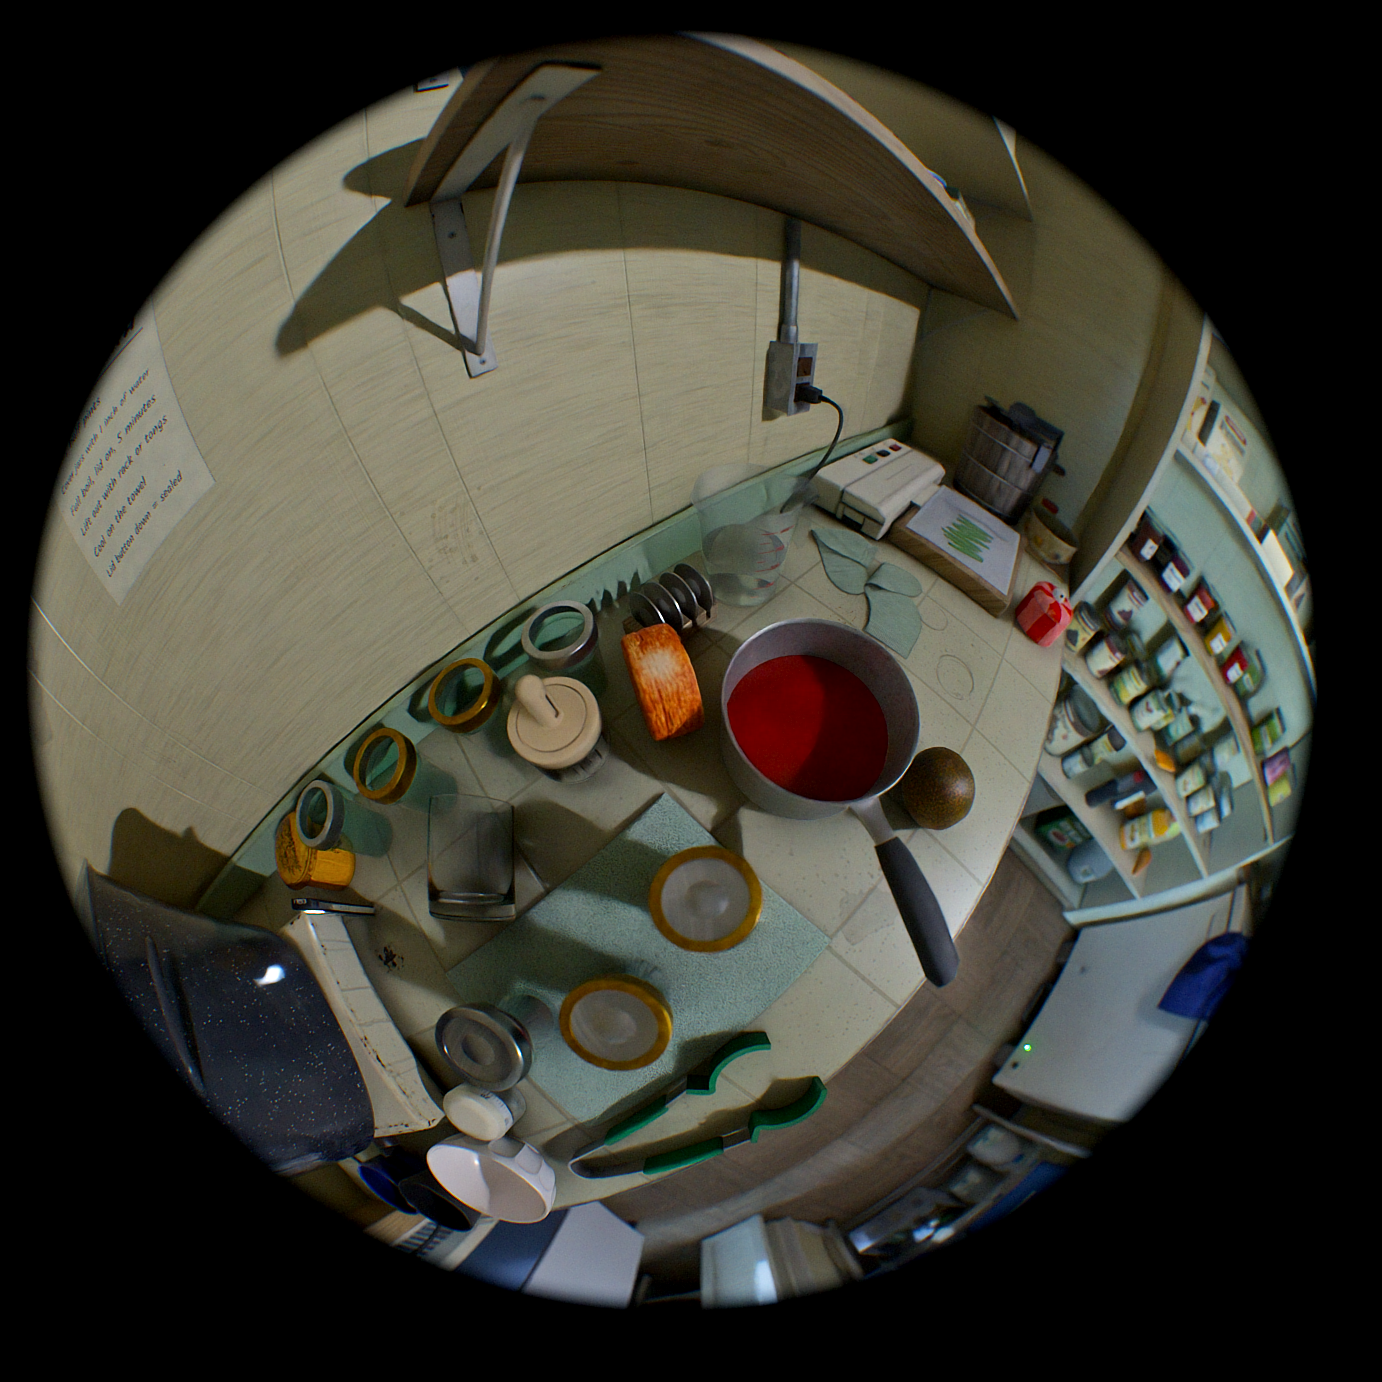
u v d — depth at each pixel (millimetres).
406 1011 203
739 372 368
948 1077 477
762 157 66
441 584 316
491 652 382
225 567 135
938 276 276
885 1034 669
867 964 232
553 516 359
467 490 274
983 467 523
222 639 155
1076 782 652
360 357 131
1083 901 639
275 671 215
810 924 257
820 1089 150
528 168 63
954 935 229
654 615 381
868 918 257
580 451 326
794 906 273
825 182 86
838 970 234
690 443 409
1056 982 543
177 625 108
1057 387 353
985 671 385
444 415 213
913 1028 656
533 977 238
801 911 269
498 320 181
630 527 445
